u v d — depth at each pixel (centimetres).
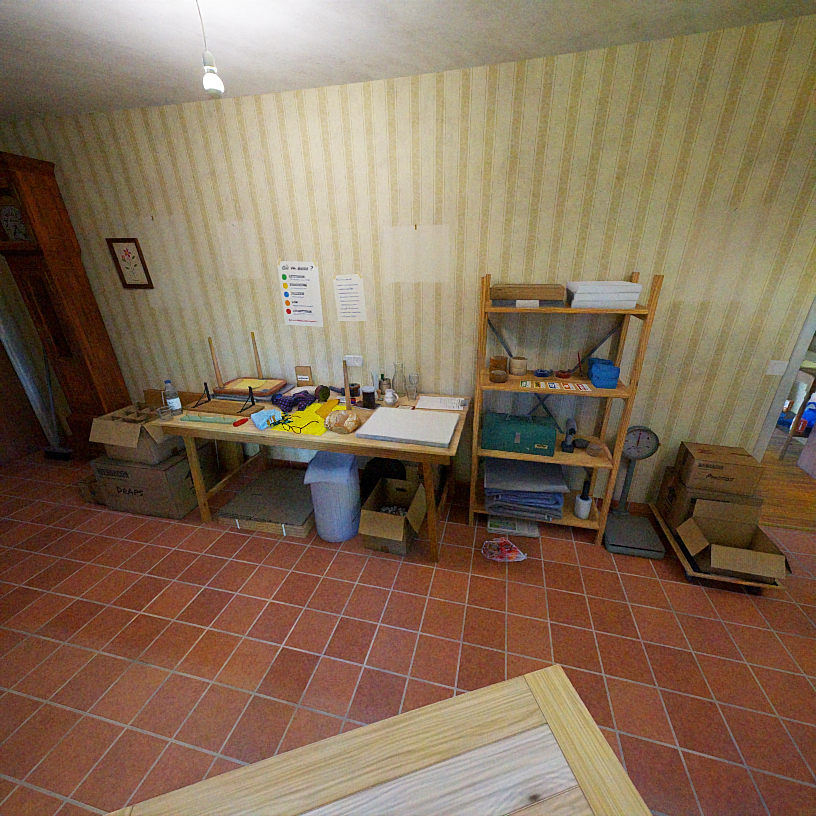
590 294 175.5
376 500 236.3
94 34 156.6
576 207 194.9
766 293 190.3
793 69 159.7
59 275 265.1
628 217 191.4
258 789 64.3
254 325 267.8
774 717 141.9
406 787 64.1
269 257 245.4
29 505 270.6
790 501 261.7
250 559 217.3
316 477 206.8
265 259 246.6
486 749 68.7
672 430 226.6
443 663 160.2
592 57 172.2
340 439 190.7
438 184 205.8
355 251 230.5
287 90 205.4
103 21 148.3
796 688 151.2
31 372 334.2
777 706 145.3
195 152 230.9
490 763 66.9
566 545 223.8
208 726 140.9
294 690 151.5
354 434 195.9
